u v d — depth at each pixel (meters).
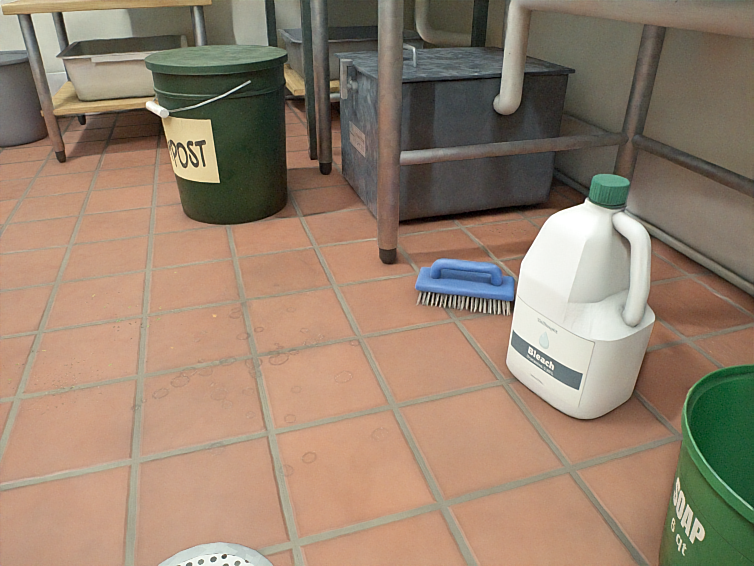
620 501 0.598
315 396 0.744
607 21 1.234
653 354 0.821
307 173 1.499
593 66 1.303
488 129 1.154
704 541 0.431
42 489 0.608
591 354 0.651
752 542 0.386
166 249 1.114
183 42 1.717
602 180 0.626
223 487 0.615
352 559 0.541
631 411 0.718
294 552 0.547
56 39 1.939
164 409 0.721
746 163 0.962
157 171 1.518
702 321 0.896
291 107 2.153
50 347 0.833
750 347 0.835
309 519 0.580
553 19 1.418
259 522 0.576
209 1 1.479
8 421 0.698
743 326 0.883
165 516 0.581
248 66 1.053
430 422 0.703
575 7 0.845
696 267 1.053
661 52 1.103
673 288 0.986
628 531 0.565
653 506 0.591
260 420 0.705
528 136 1.191
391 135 0.928
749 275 0.971
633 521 0.575
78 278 1.013
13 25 1.878
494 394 0.747
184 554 0.541
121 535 0.560
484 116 1.137
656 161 1.141
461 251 1.107
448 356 0.818
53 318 0.901
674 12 0.669
